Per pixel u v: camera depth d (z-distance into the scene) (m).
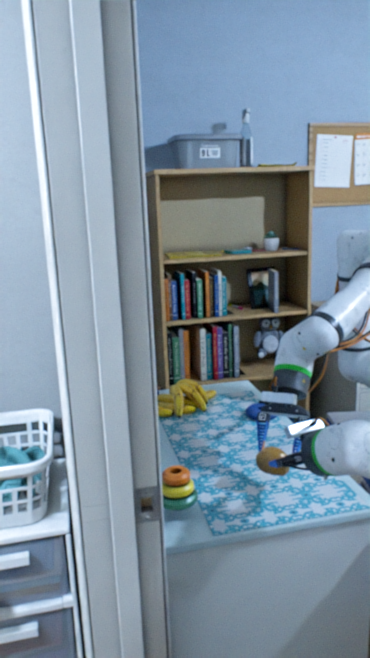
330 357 2.944
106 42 0.656
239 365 3.052
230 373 2.849
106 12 0.649
